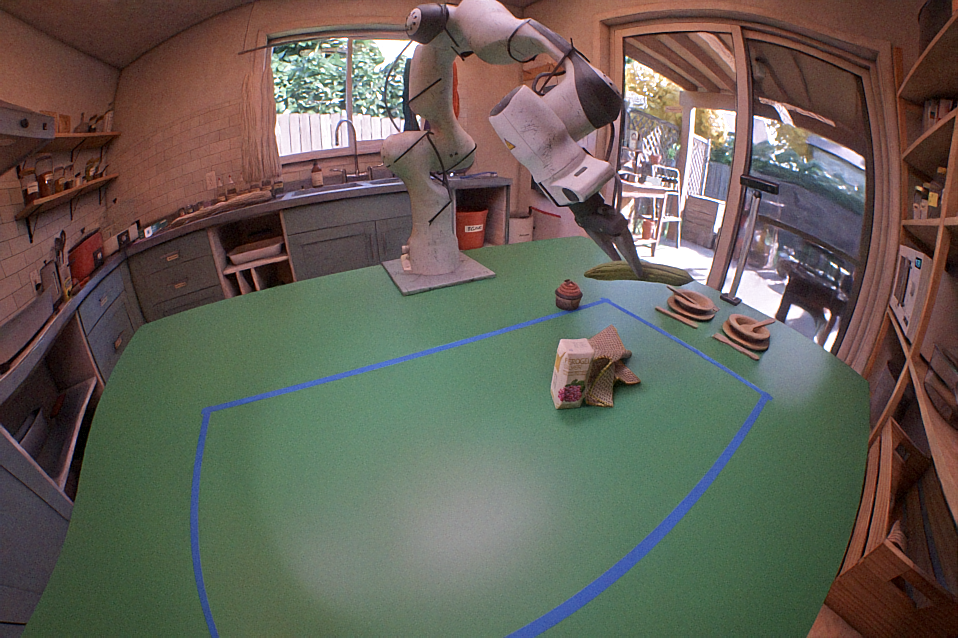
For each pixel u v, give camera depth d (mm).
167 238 949
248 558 200
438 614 194
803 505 216
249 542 218
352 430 385
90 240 486
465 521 283
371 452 356
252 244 1461
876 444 247
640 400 441
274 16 1025
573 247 1170
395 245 1646
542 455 361
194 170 1266
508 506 300
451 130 693
